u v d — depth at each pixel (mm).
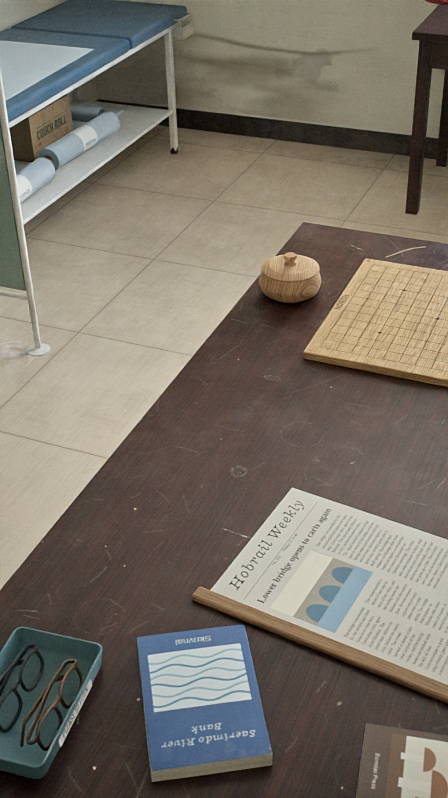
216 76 5020
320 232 2471
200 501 1652
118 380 3304
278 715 1301
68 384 3292
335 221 4263
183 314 3649
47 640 1386
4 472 2922
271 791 1211
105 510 1640
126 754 1259
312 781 1221
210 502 1650
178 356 3416
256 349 2034
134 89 5236
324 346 2003
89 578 1513
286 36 4774
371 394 1893
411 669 1348
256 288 2245
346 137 4917
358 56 4692
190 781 1225
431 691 1313
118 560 1543
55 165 4200
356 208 4366
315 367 1974
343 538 1561
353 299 2156
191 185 4618
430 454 1739
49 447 3015
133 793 1213
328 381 1933
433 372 1916
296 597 1461
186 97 5145
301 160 4834
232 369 1976
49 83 3763
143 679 1326
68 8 4674
